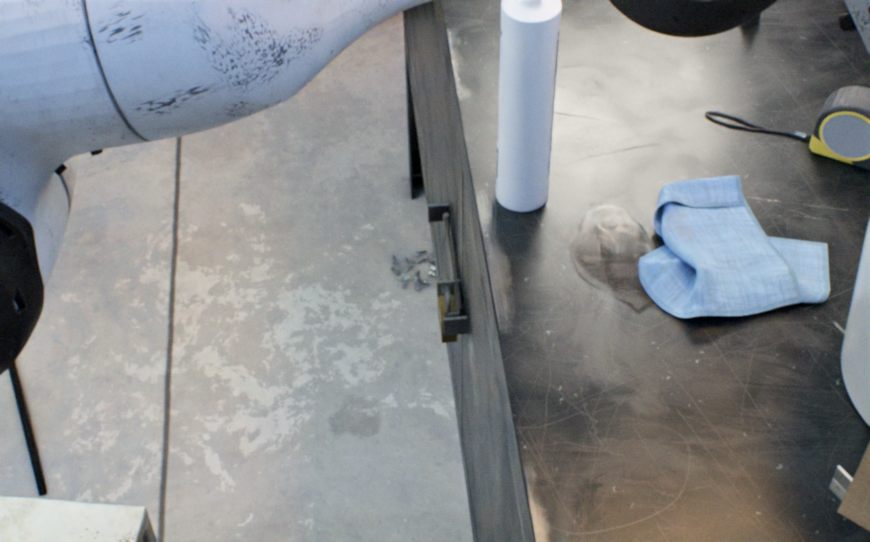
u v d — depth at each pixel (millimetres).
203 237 2471
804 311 1132
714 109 1312
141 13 553
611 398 1072
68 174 685
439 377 2242
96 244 2462
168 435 2166
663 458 1032
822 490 1010
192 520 2057
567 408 1065
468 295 1398
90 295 2376
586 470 1025
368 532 2039
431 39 1640
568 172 1252
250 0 562
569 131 1292
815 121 1298
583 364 1096
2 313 611
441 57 1495
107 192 2556
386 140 2649
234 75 571
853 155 1245
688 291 1143
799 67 1355
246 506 2073
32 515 1199
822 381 1081
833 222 1204
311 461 2129
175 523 2053
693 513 998
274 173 2587
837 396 1071
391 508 2068
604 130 1292
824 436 1044
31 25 558
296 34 585
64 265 2426
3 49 563
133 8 552
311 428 2173
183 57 560
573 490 1013
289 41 582
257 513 2064
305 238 2467
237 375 2249
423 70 1858
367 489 2092
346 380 2240
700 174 1249
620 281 1157
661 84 1339
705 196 1214
